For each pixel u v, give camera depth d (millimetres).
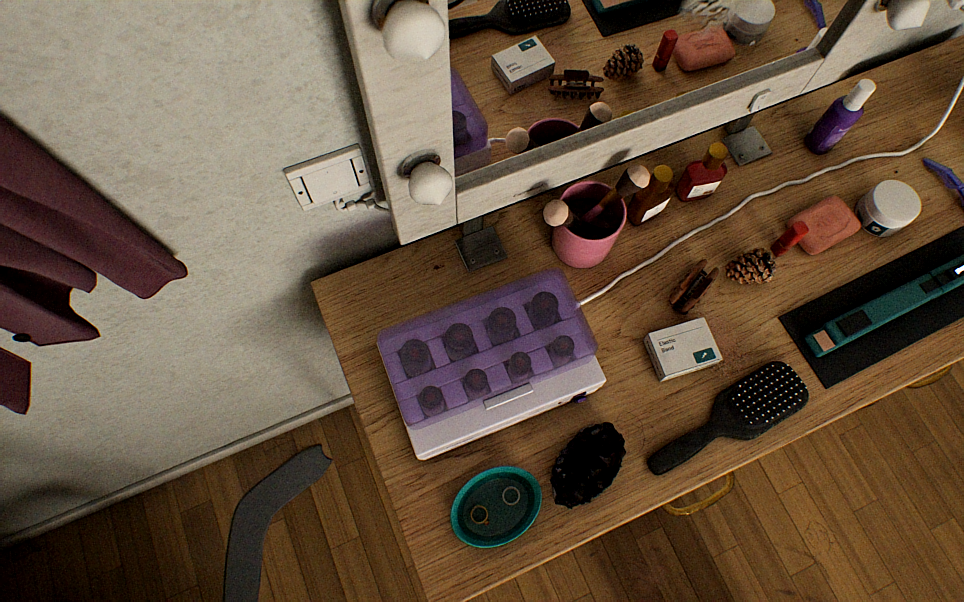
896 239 974
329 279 921
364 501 1524
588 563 1491
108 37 486
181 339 958
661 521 1529
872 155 1020
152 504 1506
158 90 548
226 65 555
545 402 805
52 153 559
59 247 584
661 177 871
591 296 913
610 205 872
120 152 591
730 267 916
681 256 952
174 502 1509
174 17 495
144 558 1464
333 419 1590
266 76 584
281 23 541
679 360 863
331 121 674
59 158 567
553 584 1473
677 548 1509
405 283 923
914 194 944
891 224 937
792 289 939
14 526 1383
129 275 694
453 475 830
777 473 1578
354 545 1489
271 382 1271
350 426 1585
